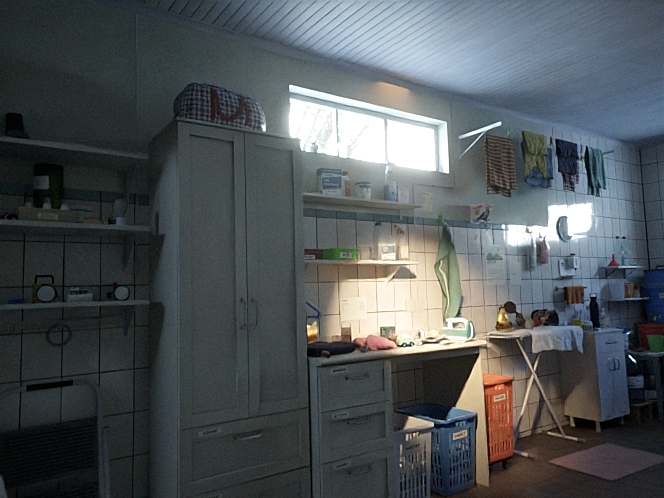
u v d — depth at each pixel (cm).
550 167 447.4
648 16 303.7
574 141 508.8
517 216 446.8
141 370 259.4
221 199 244.1
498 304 422.0
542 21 303.6
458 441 313.7
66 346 241.6
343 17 290.7
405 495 289.4
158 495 242.4
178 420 224.0
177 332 228.0
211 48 296.7
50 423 235.6
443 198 396.1
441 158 408.8
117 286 256.4
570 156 433.4
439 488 309.5
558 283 472.5
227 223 244.8
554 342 393.5
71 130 251.1
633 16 303.3
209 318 235.6
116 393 252.0
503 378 360.7
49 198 225.1
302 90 334.3
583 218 505.9
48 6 250.6
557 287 468.8
